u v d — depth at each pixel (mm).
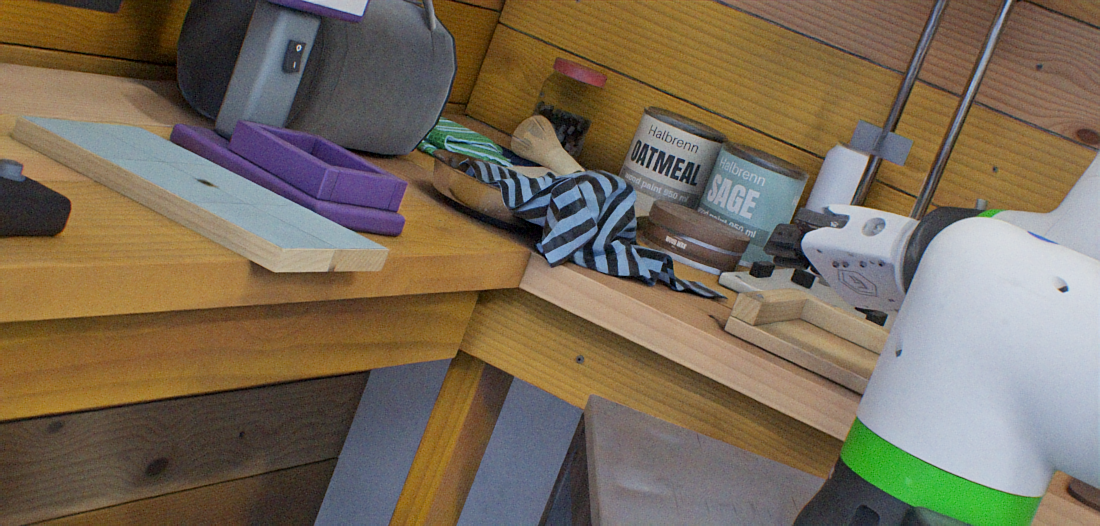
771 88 2481
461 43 2569
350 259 1462
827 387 1737
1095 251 1466
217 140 1674
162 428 2306
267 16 1669
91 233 1291
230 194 1484
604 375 1856
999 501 1256
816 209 2376
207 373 1472
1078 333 1214
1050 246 1268
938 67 2394
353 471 2763
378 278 1578
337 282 1519
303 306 1562
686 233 2111
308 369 1615
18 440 2056
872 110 2428
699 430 1818
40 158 1449
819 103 2456
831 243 1641
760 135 2488
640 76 2552
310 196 1586
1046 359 1218
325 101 1853
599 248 1885
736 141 2501
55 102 1675
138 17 1934
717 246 2113
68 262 1201
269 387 2499
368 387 2750
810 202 2387
